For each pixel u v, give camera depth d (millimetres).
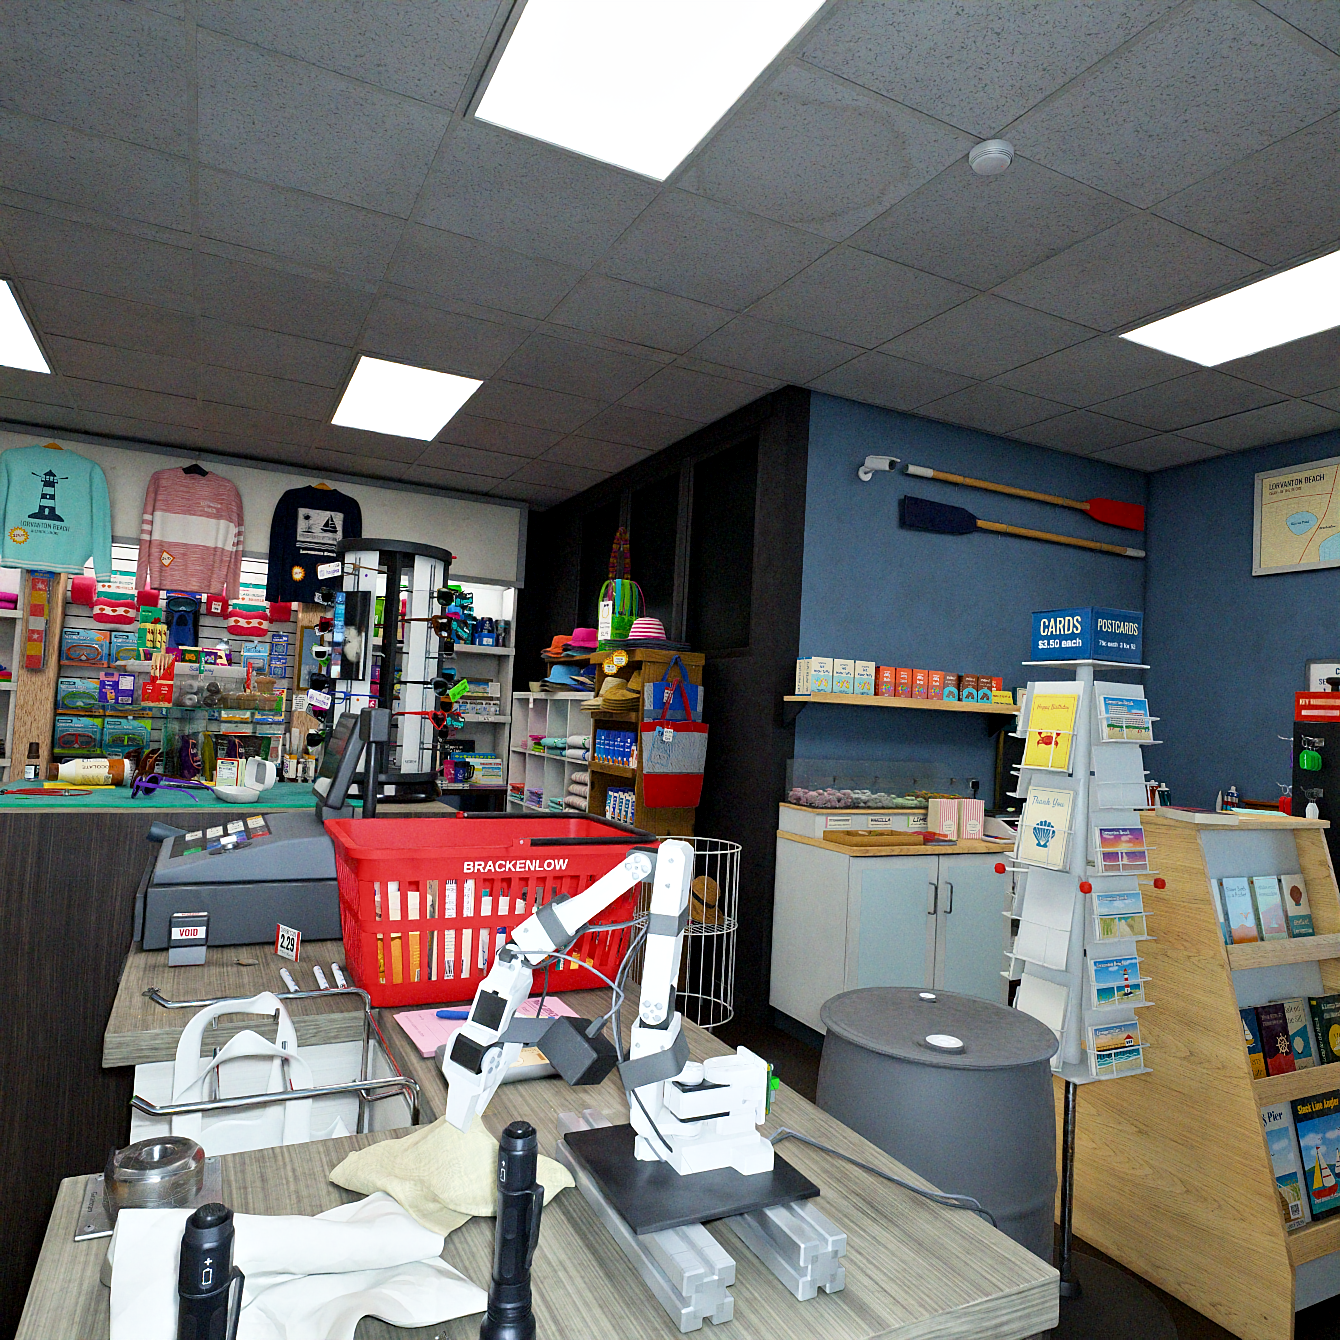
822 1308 655
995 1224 808
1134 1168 2334
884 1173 810
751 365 3971
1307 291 3056
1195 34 1978
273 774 2172
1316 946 2335
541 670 6977
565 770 5238
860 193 2638
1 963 1842
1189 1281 2190
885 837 3708
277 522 5911
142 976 1327
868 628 4336
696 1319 624
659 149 2469
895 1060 1738
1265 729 4578
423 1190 740
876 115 2296
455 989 1279
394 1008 1246
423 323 3711
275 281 3404
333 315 3681
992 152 2360
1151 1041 2316
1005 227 2785
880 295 3265
